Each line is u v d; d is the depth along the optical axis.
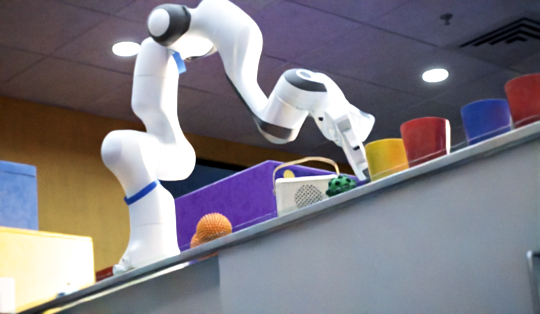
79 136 7.501
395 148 2.418
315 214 2.387
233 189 5.764
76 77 7.034
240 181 5.734
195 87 7.341
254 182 5.659
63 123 7.447
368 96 7.743
